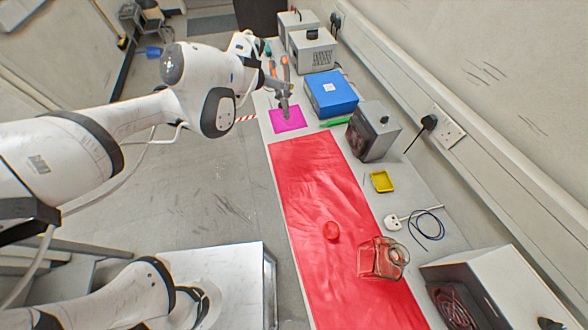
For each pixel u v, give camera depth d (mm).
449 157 668
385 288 564
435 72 693
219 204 1579
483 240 673
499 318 376
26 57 1418
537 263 540
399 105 904
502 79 516
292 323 1166
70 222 1501
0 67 1268
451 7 593
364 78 1120
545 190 453
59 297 1078
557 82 426
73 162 226
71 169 226
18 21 1379
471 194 674
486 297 392
